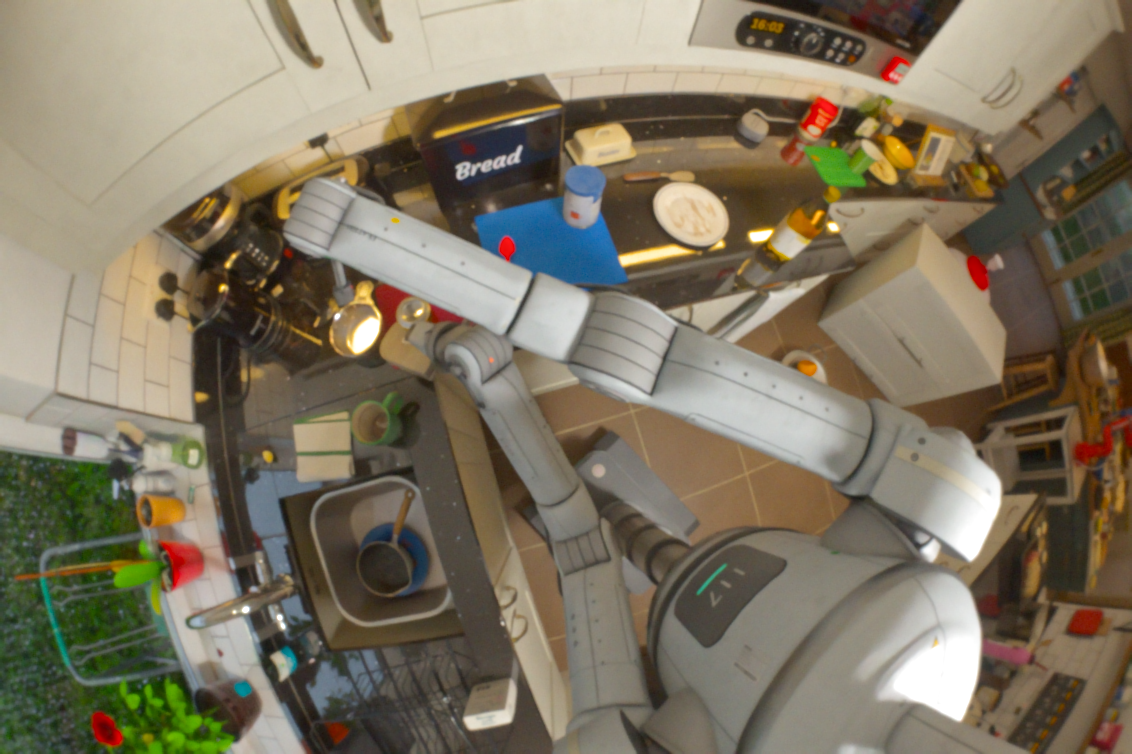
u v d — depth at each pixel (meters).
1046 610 0.574
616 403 1.731
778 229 0.815
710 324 1.274
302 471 0.736
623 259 0.874
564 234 0.879
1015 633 0.644
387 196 0.794
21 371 0.206
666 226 0.882
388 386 0.797
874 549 0.285
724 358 0.356
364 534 0.935
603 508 1.400
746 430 0.356
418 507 0.958
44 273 0.251
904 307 1.304
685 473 1.678
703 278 0.873
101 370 0.401
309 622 0.679
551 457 0.553
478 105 0.654
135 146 0.251
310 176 0.692
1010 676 0.538
